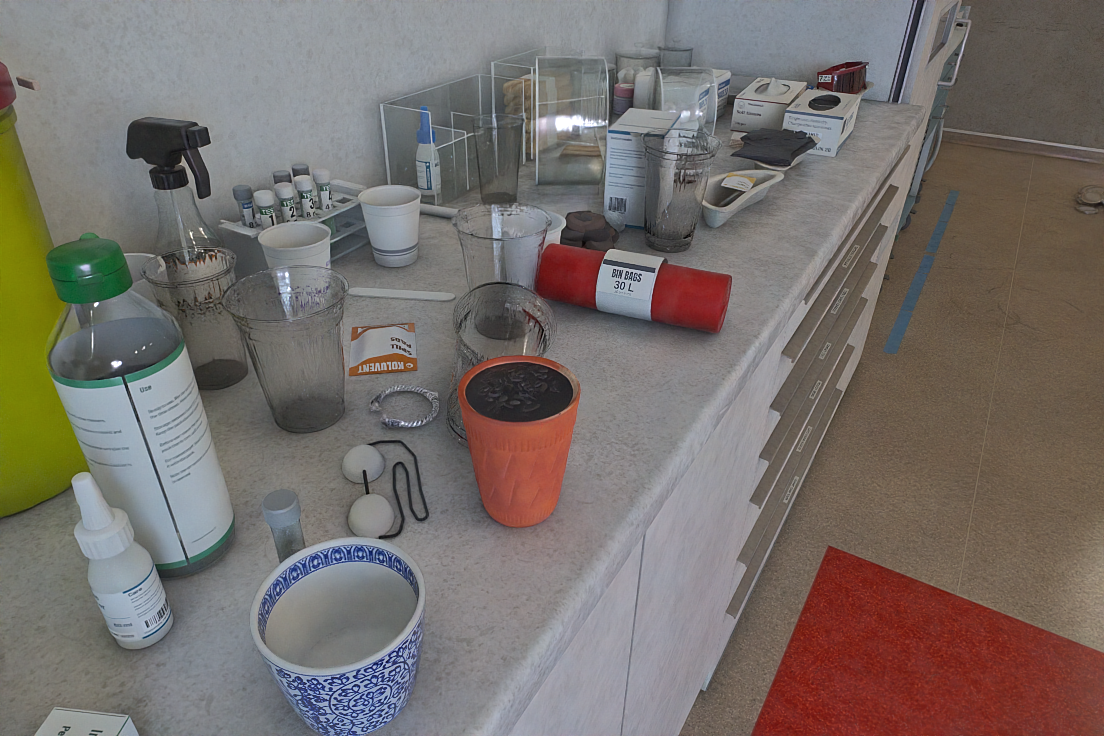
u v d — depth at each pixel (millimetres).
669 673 1069
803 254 967
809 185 1190
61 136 717
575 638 621
